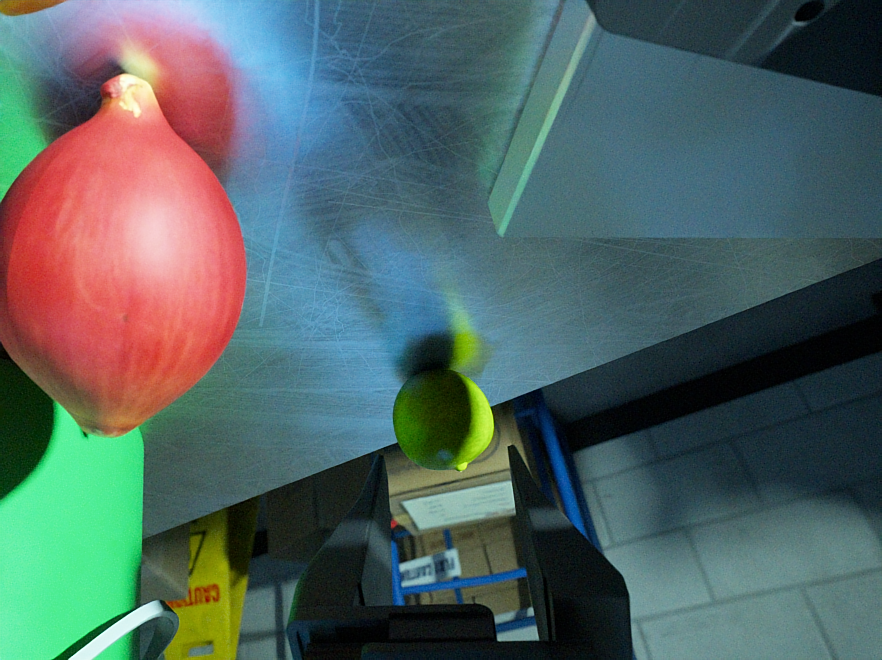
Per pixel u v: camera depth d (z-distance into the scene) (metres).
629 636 0.208
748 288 0.292
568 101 0.192
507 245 0.263
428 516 1.285
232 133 0.216
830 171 0.218
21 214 0.175
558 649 0.199
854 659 1.687
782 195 0.225
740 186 0.221
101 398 0.187
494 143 0.224
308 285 0.275
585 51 0.180
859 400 1.906
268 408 0.347
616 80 0.187
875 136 0.208
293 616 0.220
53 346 0.175
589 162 0.210
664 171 0.214
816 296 1.881
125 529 0.304
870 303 1.920
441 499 1.227
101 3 0.181
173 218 0.177
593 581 0.209
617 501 2.166
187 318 0.180
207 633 2.165
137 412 0.196
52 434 0.289
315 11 0.186
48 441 0.287
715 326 1.966
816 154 0.212
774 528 1.895
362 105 0.210
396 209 0.245
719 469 2.036
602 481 2.219
